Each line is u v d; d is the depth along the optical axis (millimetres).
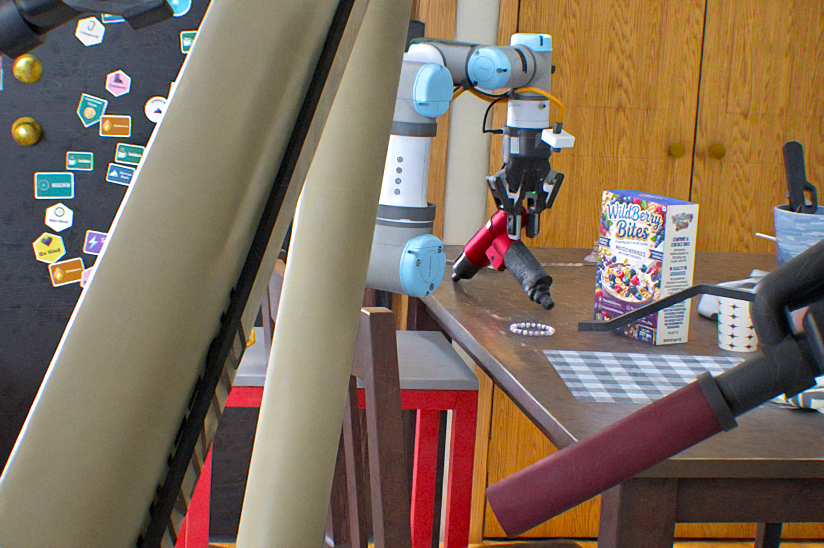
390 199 2697
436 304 2952
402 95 2667
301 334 765
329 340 766
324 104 679
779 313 1047
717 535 4817
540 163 2961
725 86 4602
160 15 901
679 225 2712
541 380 2480
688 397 1053
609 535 2233
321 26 669
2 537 519
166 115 633
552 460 1067
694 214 2724
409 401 2704
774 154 4654
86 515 522
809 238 3048
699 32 4567
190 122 626
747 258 3519
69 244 4421
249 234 608
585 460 1058
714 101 4605
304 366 761
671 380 2519
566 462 1062
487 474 4693
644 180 4612
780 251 3089
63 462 535
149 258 586
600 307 2825
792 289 1043
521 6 4487
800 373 1040
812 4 4597
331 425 761
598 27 4524
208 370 572
